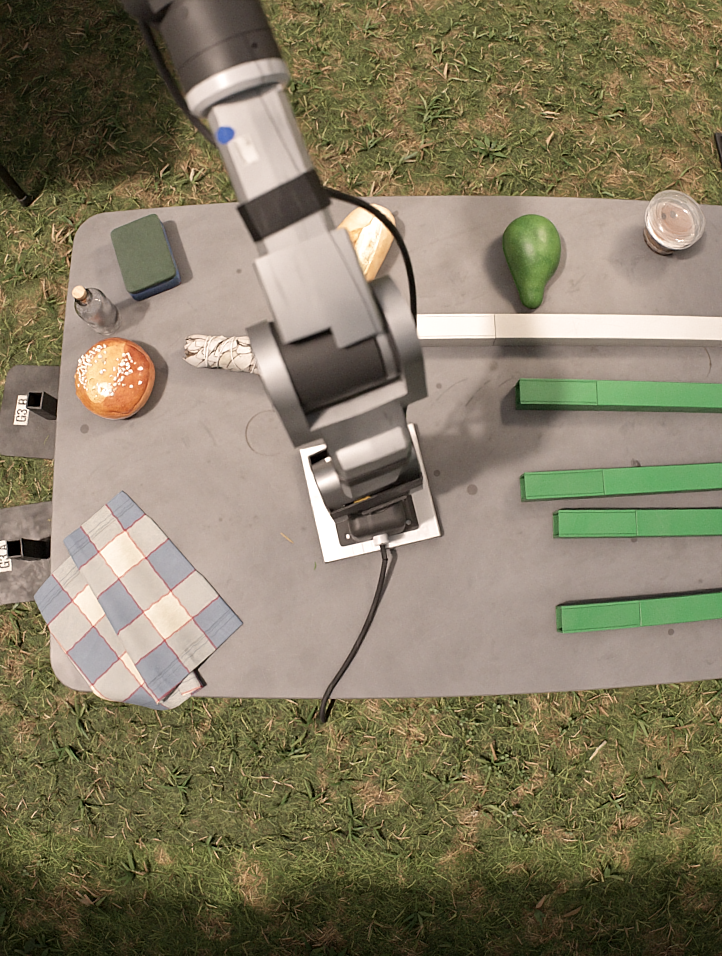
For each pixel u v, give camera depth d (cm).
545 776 147.9
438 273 89.4
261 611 83.2
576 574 82.7
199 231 91.4
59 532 85.4
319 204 38.8
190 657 81.5
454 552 83.6
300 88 177.8
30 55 184.2
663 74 176.2
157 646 81.7
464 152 173.0
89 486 86.3
